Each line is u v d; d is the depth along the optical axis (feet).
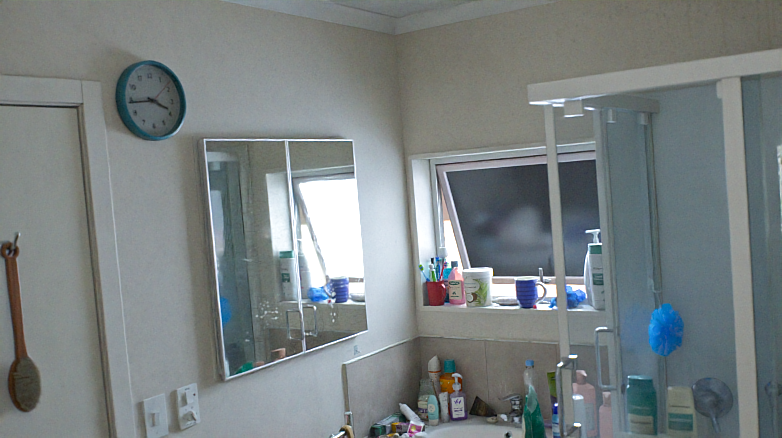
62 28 6.347
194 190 7.457
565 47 9.096
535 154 9.867
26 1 6.090
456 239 11.122
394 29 10.352
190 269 7.381
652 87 5.589
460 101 9.945
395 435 9.235
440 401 9.841
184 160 7.369
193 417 7.223
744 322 5.328
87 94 6.479
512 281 10.936
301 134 8.775
